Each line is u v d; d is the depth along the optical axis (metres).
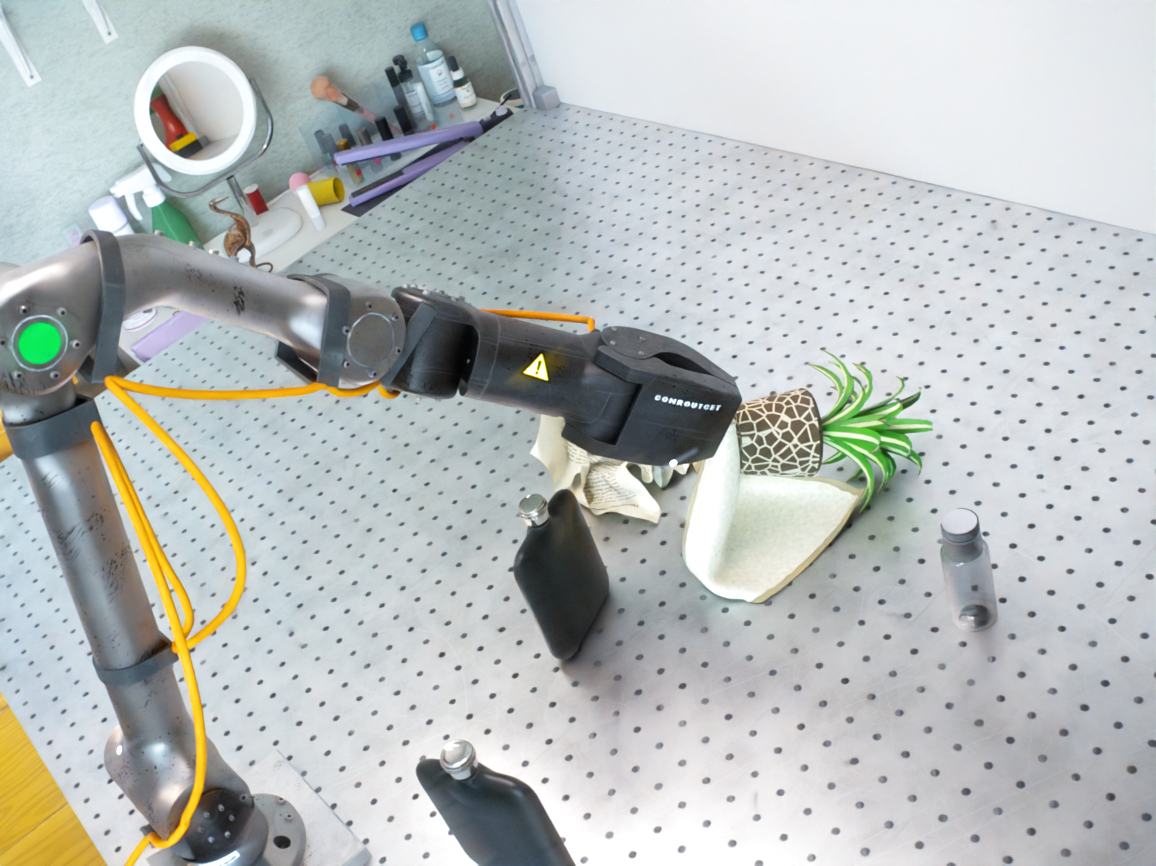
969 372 1.149
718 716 0.941
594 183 1.657
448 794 0.828
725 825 0.868
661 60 1.644
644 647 1.016
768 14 1.441
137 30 1.989
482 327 0.916
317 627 1.154
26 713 1.186
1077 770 0.818
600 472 1.171
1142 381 1.072
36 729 1.164
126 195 1.995
